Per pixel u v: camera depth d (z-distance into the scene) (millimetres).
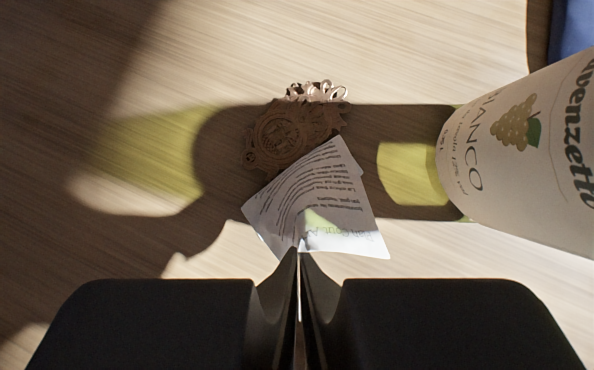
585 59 95
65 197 224
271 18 233
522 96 116
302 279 104
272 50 229
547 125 97
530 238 132
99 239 217
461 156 151
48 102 236
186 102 228
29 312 213
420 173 207
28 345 210
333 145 194
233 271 207
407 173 208
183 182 219
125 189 221
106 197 221
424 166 207
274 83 225
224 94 226
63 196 224
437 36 220
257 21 233
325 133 209
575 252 109
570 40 199
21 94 239
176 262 210
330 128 209
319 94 214
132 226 217
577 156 85
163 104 229
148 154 224
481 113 143
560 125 92
